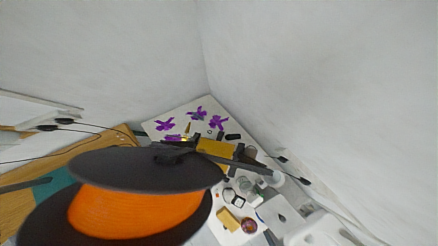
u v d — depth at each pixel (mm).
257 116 453
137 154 149
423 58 99
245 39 240
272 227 412
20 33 213
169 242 82
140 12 261
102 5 226
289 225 413
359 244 426
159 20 291
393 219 253
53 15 211
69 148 594
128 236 79
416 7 88
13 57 236
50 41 239
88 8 222
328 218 506
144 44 326
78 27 239
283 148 450
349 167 252
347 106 173
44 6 198
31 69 266
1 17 190
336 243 511
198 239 1128
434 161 138
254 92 351
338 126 206
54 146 566
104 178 73
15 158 518
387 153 173
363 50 123
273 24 177
